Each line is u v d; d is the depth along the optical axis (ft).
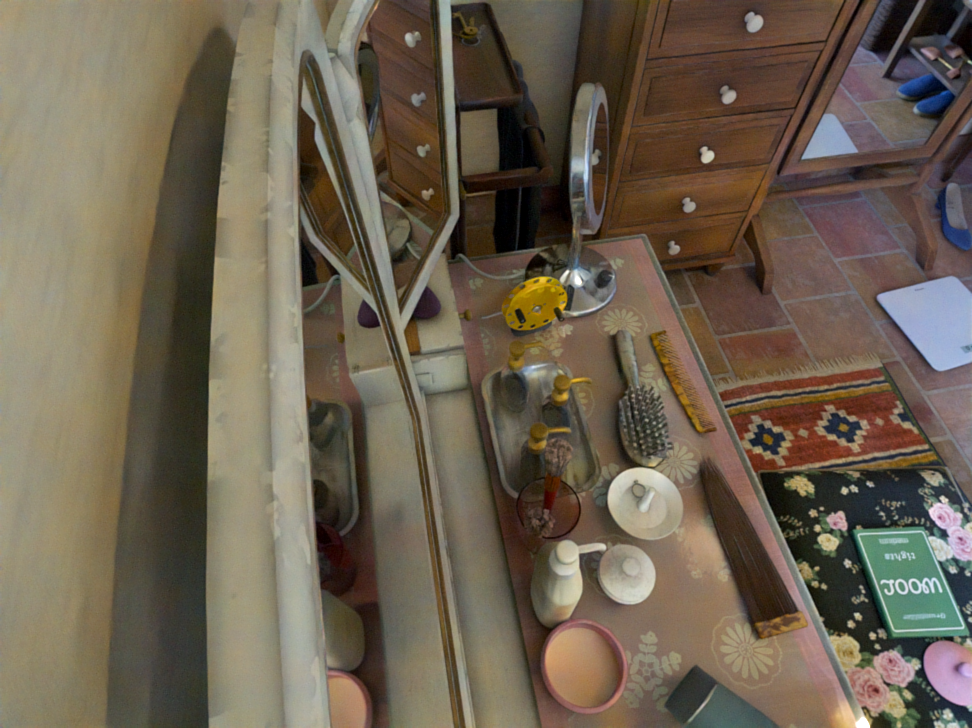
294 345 0.587
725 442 2.841
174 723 0.626
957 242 6.920
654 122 4.864
